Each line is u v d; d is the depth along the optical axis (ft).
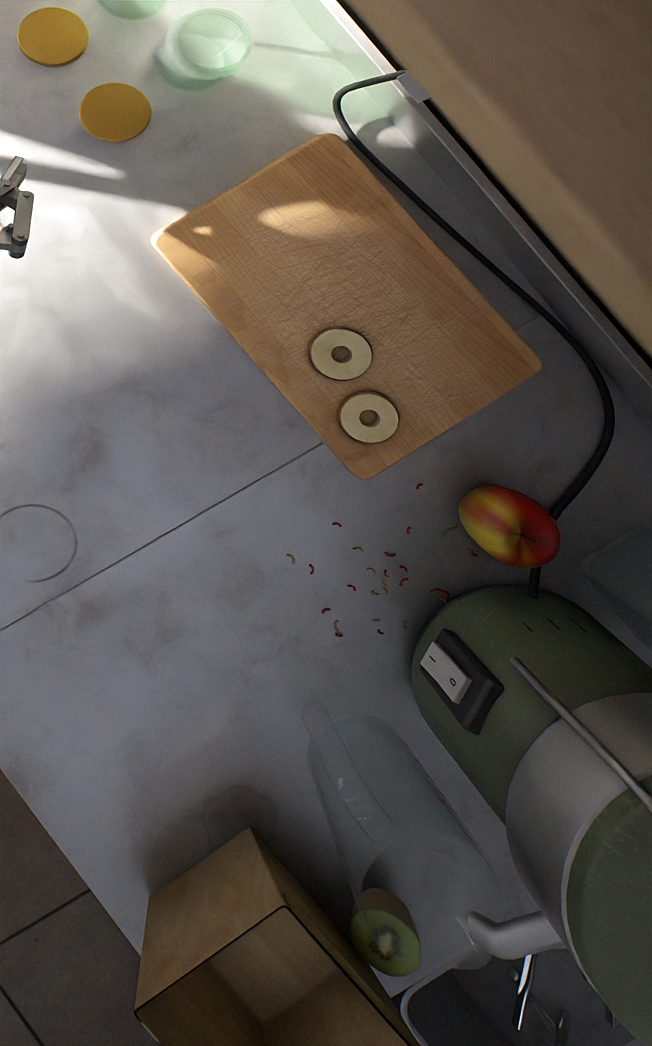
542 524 1.807
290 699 1.957
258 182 2.014
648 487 2.010
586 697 1.554
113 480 2.005
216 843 1.925
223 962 1.895
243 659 1.966
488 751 1.609
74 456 2.010
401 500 2.004
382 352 1.975
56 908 4.577
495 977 2.496
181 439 2.016
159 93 2.101
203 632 1.971
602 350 1.959
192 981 1.816
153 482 2.005
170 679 1.960
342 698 1.958
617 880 1.253
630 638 1.975
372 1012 1.790
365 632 1.973
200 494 2.003
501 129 0.584
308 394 1.964
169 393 2.027
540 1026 2.483
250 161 2.085
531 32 0.583
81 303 2.047
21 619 1.973
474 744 1.652
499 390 1.968
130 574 1.984
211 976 1.872
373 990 1.722
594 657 1.660
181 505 2.000
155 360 2.034
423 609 1.979
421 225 2.071
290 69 2.109
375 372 1.970
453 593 1.983
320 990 1.879
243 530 1.995
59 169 2.080
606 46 0.582
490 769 1.594
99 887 1.914
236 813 1.932
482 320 1.984
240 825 1.929
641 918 1.223
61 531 1.993
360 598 1.981
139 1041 4.496
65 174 2.079
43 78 2.103
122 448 2.013
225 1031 1.783
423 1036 1.899
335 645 1.970
